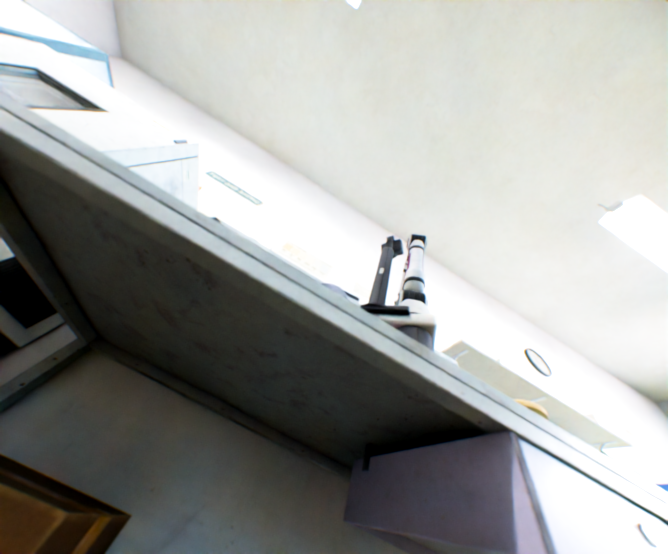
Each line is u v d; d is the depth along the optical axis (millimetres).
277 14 1862
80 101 693
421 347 344
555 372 2279
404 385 388
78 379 683
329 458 808
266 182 2073
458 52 1703
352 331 300
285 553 647
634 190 1883
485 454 334
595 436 1560
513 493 280
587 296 2517
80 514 292
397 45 1772
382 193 2482
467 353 1431
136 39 2266
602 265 2288
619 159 1799
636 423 2382
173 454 672
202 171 1711
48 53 758
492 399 342
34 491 310
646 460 1961
